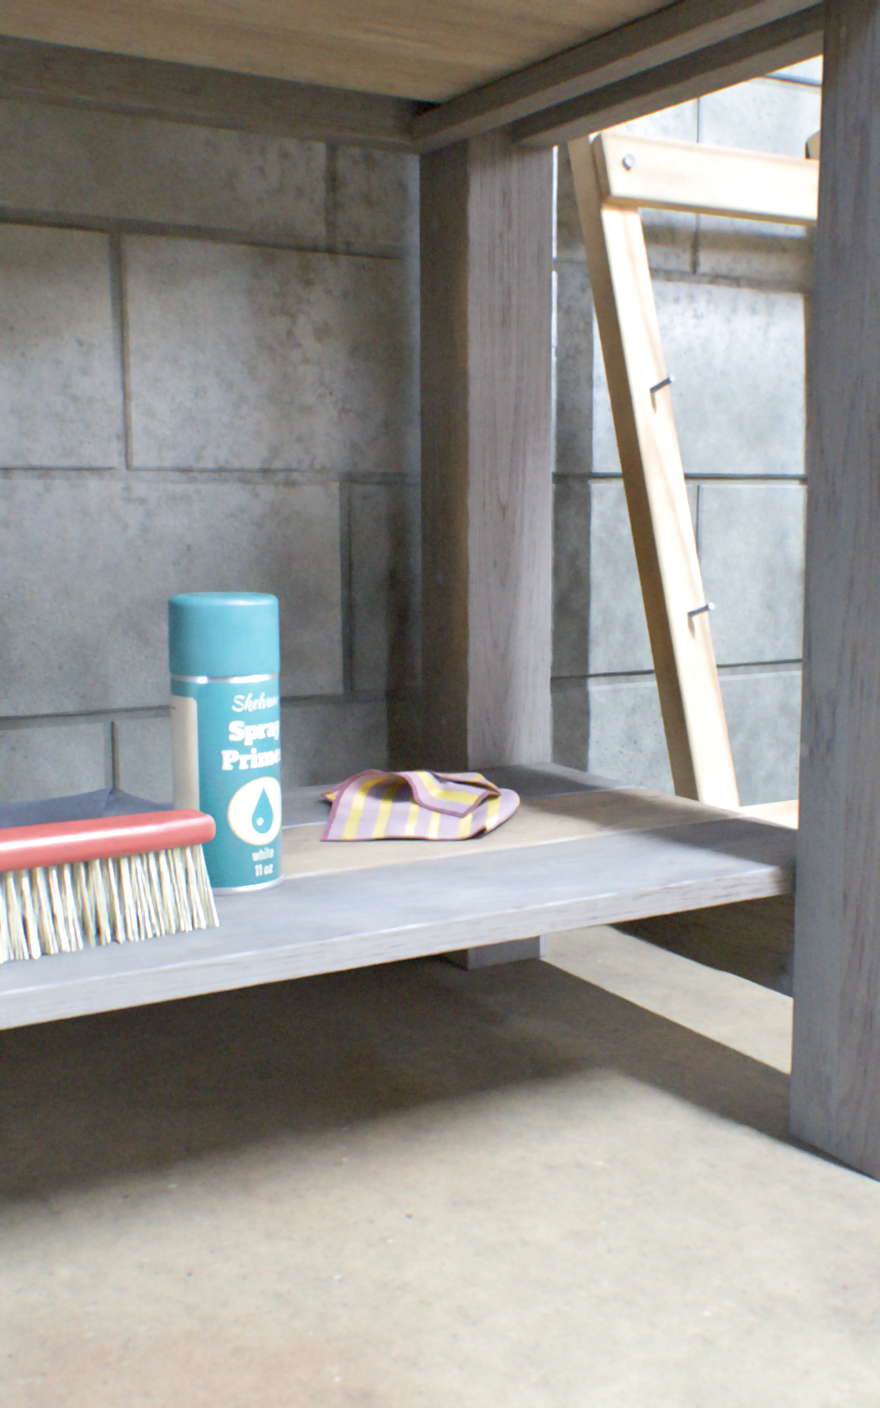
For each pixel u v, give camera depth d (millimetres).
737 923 1112
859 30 900
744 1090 1096
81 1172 963
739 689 1688
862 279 910
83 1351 764
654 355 1436
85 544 1299
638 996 1299
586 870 980
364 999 1290
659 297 1572
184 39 1076
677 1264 849
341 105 1254
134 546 1321
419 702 1483
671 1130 1026
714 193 1484
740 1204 921
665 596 1396
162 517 1331
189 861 850
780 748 1729
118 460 1312
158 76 1175
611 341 1437
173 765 927
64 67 1139
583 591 1568
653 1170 966
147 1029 1218
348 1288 823
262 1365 751
